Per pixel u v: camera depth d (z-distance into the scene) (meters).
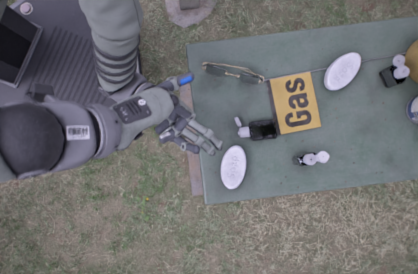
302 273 1.758
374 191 1.745
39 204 1.718
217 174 0.865
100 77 0.762
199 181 1.721
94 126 0.442
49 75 1.520
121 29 0.579
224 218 1.766
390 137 0.866
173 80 0.570
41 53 1.522
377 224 1.765
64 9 1.527
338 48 0.871
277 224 1.765
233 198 0.863
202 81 0.870
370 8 1.789
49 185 1.748
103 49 0.640
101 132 0.444
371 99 0.868
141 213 1.720
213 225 1.763
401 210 1.766
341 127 0.867
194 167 1.722
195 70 0.871
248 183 0.864
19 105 0.393
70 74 1.519
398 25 0.872
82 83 1.519
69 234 1.765
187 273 1.760
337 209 1.767
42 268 1.753
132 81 0.818
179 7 1.778
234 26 1.788
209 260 1.762
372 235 1.761
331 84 0.838
